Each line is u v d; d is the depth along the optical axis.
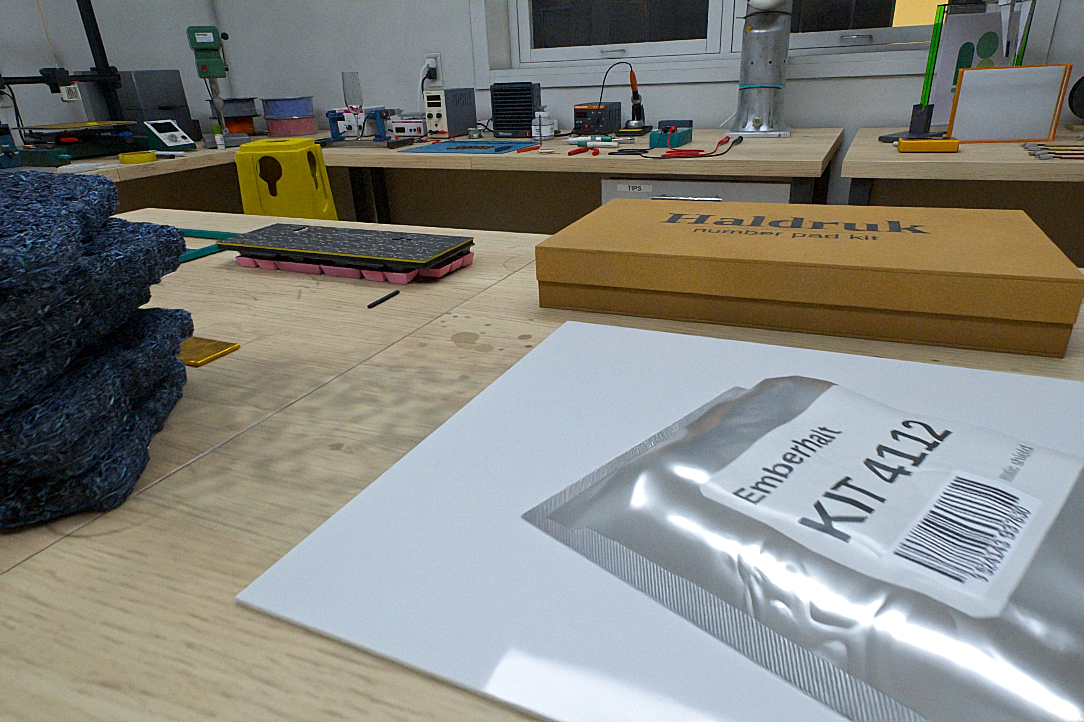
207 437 0.331
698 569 0.209
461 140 2.219
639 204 0.582
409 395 0.364
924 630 0.172
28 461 0.250
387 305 0.505
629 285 0.450
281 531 0.261
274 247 0.595
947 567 0.183
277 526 0.263
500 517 0.258
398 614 0.215
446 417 0.339
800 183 1.537
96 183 0.327
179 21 2.750
